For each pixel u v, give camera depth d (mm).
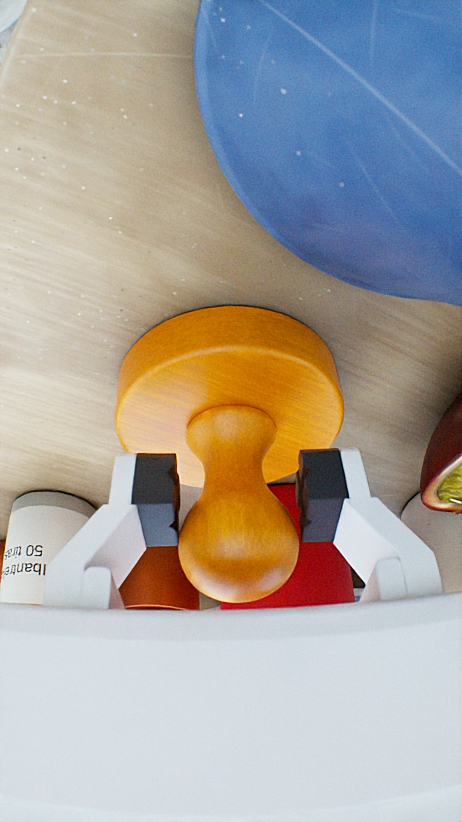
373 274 100
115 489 122
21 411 168
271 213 103
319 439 159
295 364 134
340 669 82
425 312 143
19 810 64
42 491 204
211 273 131
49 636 86
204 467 144
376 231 80
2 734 72
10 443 181
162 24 83
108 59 88
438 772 66
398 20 53
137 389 138
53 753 70
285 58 68
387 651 83
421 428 186
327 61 63
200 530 122
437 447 158
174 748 72
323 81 66
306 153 78
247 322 134
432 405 176
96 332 144
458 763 67
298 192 88
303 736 73
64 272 127
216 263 129
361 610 91
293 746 72
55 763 69
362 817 64
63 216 115
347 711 76
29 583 179
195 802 66
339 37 60
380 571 104
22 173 105
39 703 77
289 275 132
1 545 238
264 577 119
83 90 92
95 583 103
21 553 187
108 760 70
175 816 64
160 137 102
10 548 192
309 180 82
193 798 66
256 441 144
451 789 65
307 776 68
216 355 130
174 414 146
